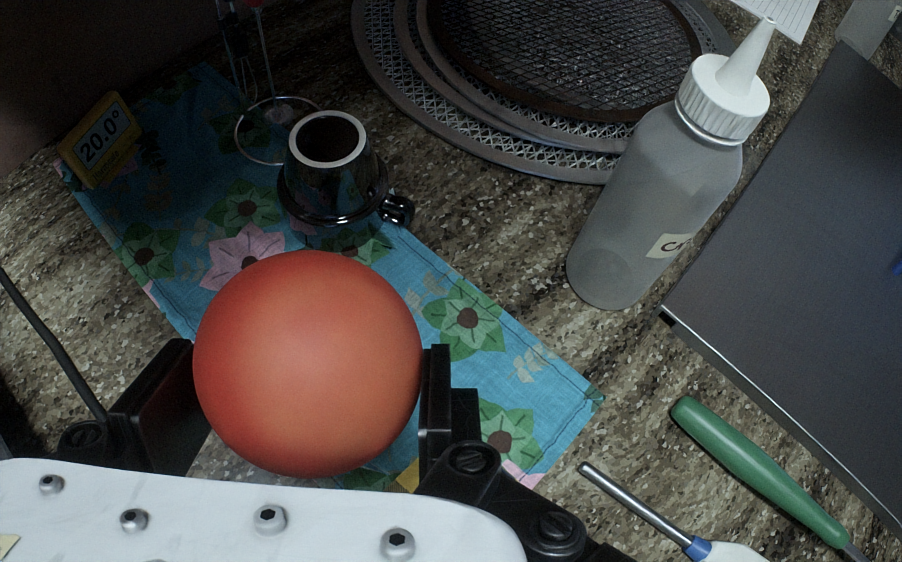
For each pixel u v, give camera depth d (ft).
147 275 1.217
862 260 1.344
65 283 1.189
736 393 1.195
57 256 1.221
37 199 1.294
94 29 1.296
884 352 1.206
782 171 1.471
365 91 1.549
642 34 1.720
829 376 1.164
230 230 1.293
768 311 1.238
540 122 1.473
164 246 1.257
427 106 1.527
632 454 1.113
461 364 1.181
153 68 1.550
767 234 1.351
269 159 1.403
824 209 1.419
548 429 1.126
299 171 1.106
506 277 1.295
